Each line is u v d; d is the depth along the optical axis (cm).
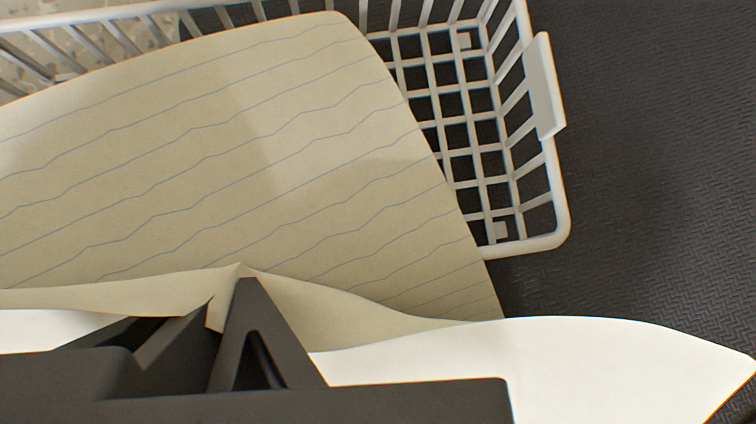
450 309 16.9
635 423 15.5
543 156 16.4
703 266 20.3
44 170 13.9
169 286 11.5
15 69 20.1
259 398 7.3
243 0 16.4
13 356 8.3
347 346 13.1
